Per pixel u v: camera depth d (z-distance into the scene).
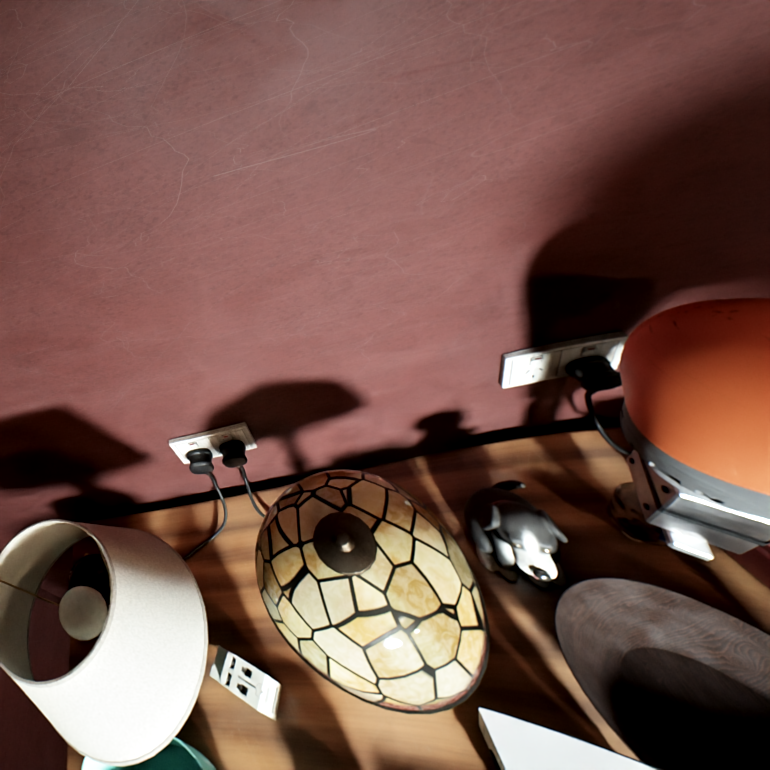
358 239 0.471
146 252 0.495
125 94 0.393
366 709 0.563
